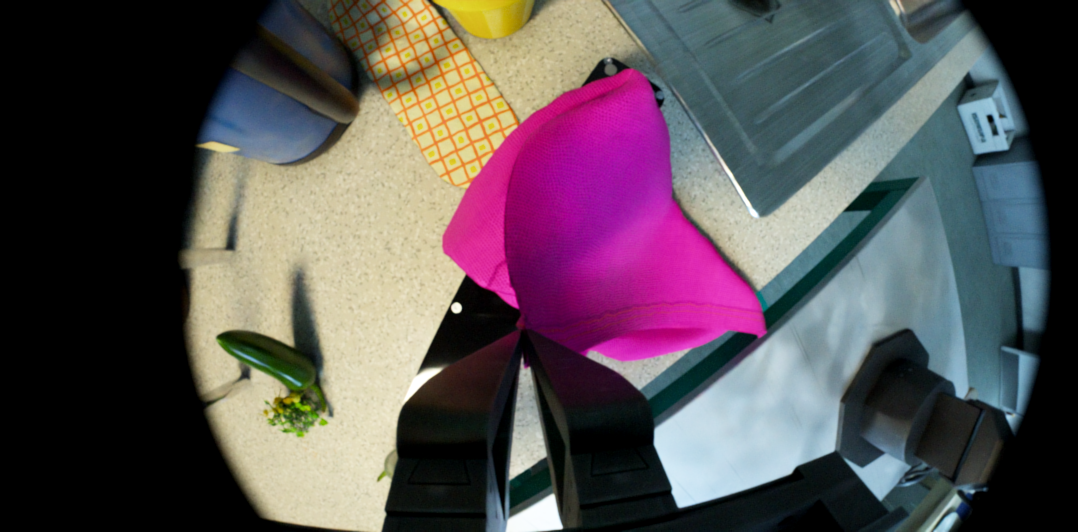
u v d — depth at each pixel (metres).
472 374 0.082
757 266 0.314
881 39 0.334
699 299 0.294
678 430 0.315
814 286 0.355
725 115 0.291
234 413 0.218
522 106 0.257
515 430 0.281
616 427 0.067
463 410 0.062
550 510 0.296
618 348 0.268
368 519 0.256
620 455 0.066
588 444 0.065
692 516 0.055
